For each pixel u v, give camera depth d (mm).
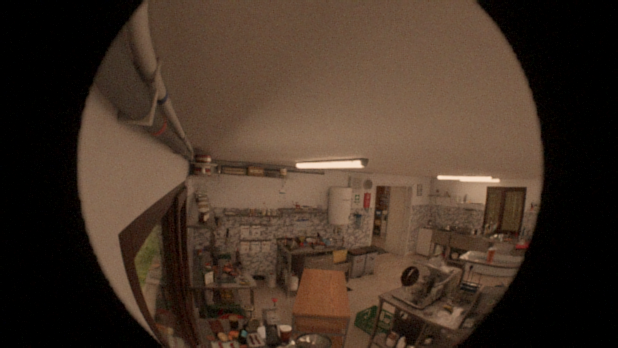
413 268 2115
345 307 1755
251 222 3922
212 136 1105
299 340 1001
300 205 4361
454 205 5502
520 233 3257
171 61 293
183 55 280
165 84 380
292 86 420
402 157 1501
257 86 424
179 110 599
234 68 341
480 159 1188
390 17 190
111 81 94
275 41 261
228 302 2702
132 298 180
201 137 1155
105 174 167
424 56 254
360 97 451
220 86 422
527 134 440
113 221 185
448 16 158
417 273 2085
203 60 305
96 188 139
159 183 520
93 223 118
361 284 4155
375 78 352
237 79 388
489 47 175
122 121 192
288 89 437
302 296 1946
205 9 181
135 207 294
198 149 1918
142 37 129
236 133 988
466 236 4362
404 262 5351
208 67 332
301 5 188
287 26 227
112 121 175
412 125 627
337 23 216
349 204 4334
